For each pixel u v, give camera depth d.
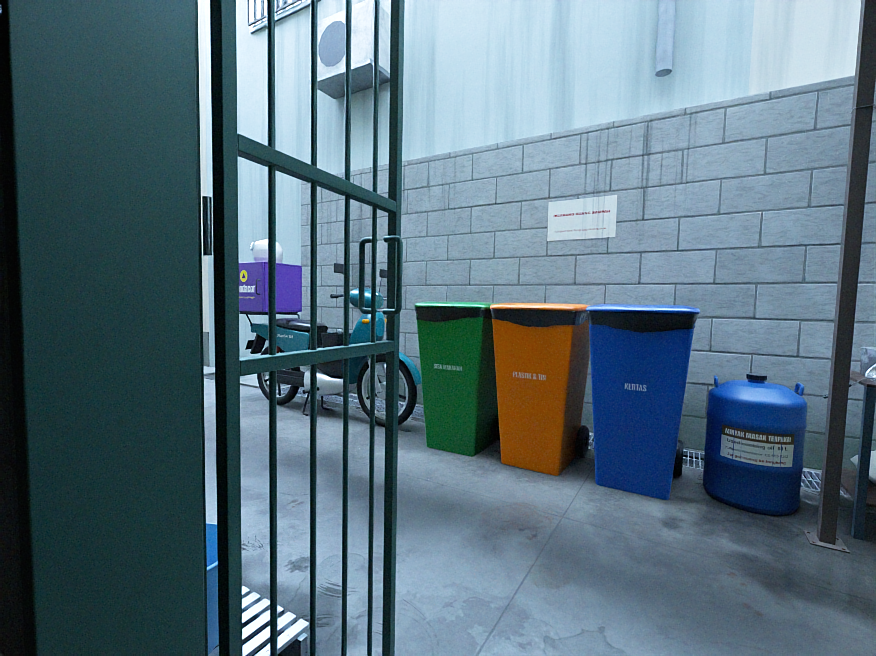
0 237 0.463
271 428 0.686
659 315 2.030
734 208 2.728
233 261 0.596
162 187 0.506
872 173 2.396
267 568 1.512
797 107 2.547
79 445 0.450
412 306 4.038
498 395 2.526
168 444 0.528
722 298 2.783
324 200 4.558
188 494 0.552
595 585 1.457
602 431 2.234
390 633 1.046
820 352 2.545
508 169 3.489
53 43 0.415
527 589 1.429
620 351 2.143
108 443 0.472
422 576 1.486
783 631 1.265
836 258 2.490
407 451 2.746
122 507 0.488
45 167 0.415
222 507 0.612
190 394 0.548
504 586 1.442
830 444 1.723
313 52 0.728
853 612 1.352
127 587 0.496
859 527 1.787
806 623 1.300
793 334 2.606
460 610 1.324
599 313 2.166
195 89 0.534
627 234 3.055
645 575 1.518
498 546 1.681
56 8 0.416
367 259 4.293
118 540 0.486
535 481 2.316
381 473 2.381
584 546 1.694
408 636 1.216
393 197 0.978
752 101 2.655
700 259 2.836
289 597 1.366
